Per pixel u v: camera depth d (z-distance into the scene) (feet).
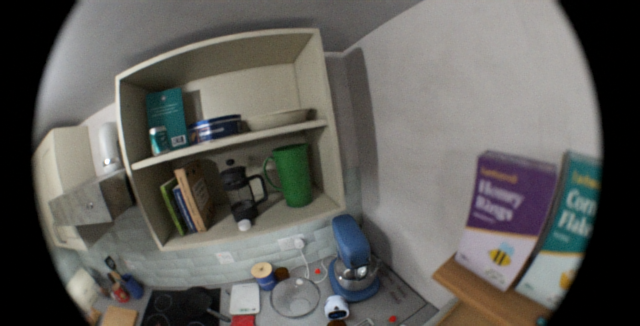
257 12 1.198
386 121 2.237
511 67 0.613
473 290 0.613
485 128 0.992
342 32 1.940
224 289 2.449
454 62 1.096
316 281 2.672
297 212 1.980
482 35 0.734
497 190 0.647
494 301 0.424
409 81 1.680
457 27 0.911
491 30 0.636
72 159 0.803
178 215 1.597
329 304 1.857
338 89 2.845
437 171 1.593
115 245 1.645
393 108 2.048
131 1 0.345
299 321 1.848
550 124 0.406
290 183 2.006
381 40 1.851
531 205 0.408
